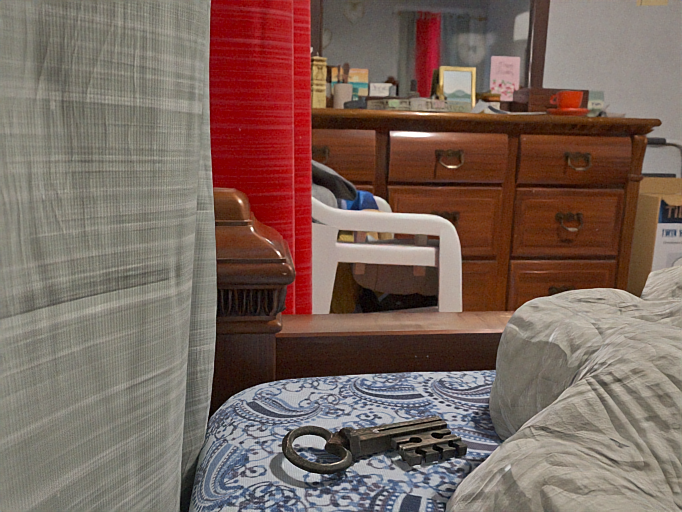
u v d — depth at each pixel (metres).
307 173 0.933
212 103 0.684
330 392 0.534
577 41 2.606
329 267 1.198
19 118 0.199
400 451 0.419
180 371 0.281
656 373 0.290
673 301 0.436
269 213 0.736
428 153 2.128
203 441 0.475
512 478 0.285
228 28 0.664
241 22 0.665
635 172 2.260
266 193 0.727
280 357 0.647
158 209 0.249
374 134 2.102
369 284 1.290
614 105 2.686
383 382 0.555
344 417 0.484
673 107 2.725
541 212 2.245
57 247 0.214
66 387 0.222
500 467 0.298
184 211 0.263
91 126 0.221
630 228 2.304
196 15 0.251
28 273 0.205
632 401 0.286
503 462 0.300
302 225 0.946
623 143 2.230
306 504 0.368
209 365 0.462
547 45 2.592
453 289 1.280
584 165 2.217
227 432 0.465
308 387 0.545
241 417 0.484
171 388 0.275
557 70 2.619
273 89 0.700
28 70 0.201
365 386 0.546
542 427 0.307
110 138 0.227
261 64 0.685
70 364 0.223
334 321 0.690
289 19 0.695
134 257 0.243
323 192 1.344
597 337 0.342
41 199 0.208
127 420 0.251
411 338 0.662
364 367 0.668
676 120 2.740
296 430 0.426
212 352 0.464
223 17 0.660
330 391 0.536
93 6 0.216
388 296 1.441
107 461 0.244
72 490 0.227
